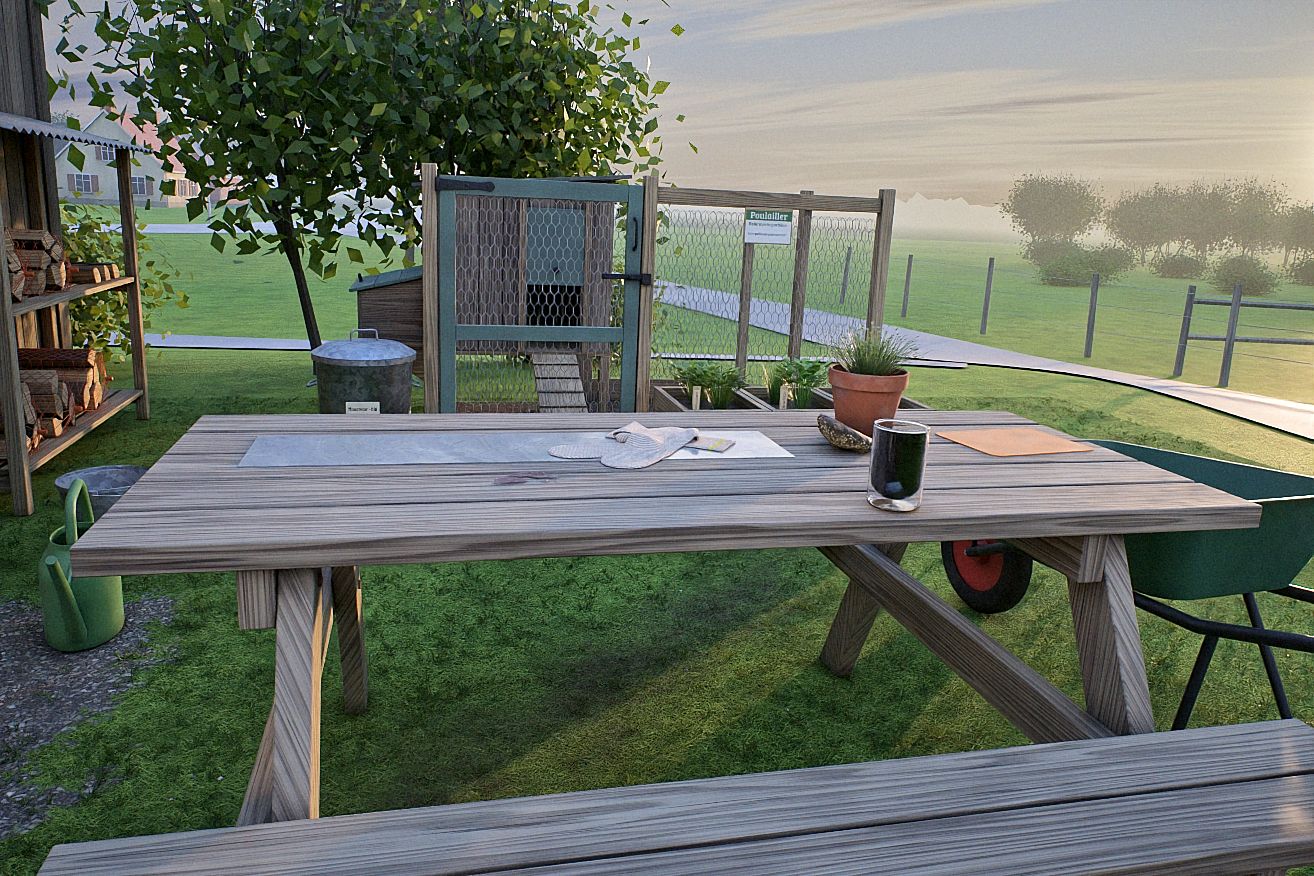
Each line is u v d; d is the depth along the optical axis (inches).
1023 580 107.86
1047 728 61.21
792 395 159.35
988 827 45.46
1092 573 58.30
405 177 264.87
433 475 57.73
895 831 44.83
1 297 125.21
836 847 43.49
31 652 94.24
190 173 208.76
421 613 107.30
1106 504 58.08
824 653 99.86
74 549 43.47
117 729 81.69
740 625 108.15
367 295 181.03
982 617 113.54
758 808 46.08
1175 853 44.21
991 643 69.08
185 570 44.84
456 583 116.13
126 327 266.99
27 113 175.85
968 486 60.65
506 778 77.40
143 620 102.30
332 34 221.11
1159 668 102.48
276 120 201.97
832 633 97.84
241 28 187.76
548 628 105.05
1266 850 45.10
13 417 128.88
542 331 150.27
